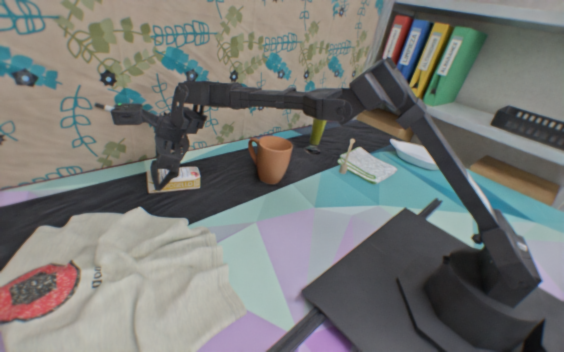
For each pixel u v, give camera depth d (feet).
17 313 1.031
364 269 1.529
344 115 1.121
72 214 1.598
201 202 1.893
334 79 3.446
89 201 1.711
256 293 1.379
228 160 2.444
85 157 1.892
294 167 2.551
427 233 1.915
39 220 1.520
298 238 1.767
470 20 4.302
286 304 1.357
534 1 3.749
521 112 3.932
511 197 2.836
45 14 1.422
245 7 2.160
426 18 4.728
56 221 1.534
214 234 1.573
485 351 1.210
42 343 0.966
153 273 1.302
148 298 1.220
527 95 4.045
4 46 1.378
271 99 1.343
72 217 1.529
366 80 1.021
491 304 1.138
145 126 2.076
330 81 3.408
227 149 2.624
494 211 1.203
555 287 1.805
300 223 1.896
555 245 2.226
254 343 1.175
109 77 1.757
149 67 1.892
